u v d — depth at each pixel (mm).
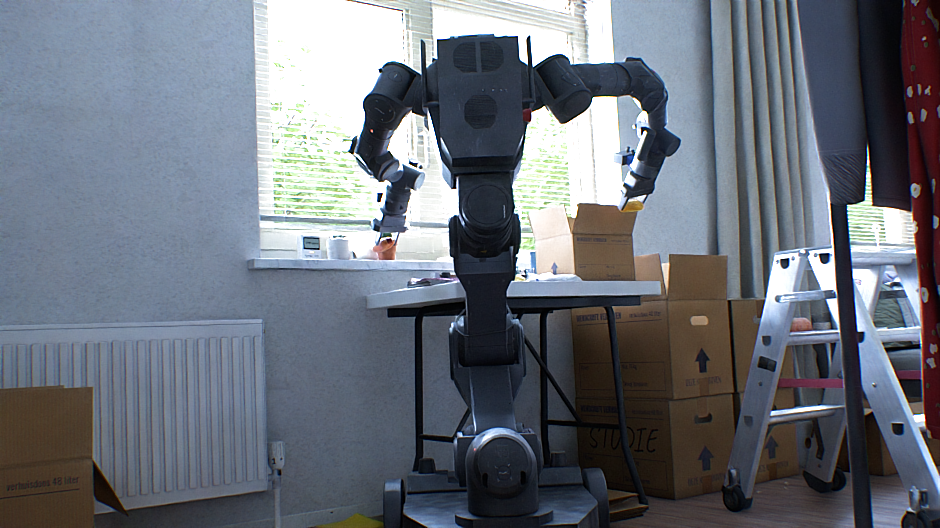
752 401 2733
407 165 2784
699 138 4096
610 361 3250
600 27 3892
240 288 2788
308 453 2862
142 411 2450
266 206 3025
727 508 2756
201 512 2651
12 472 1930
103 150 2592
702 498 2994
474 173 2220
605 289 2776
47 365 2325
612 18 3849
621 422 2879
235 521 2706
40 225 2476
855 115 1081
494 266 2303
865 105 1123
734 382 3221
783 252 2636
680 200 3981
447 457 3158
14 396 1938
